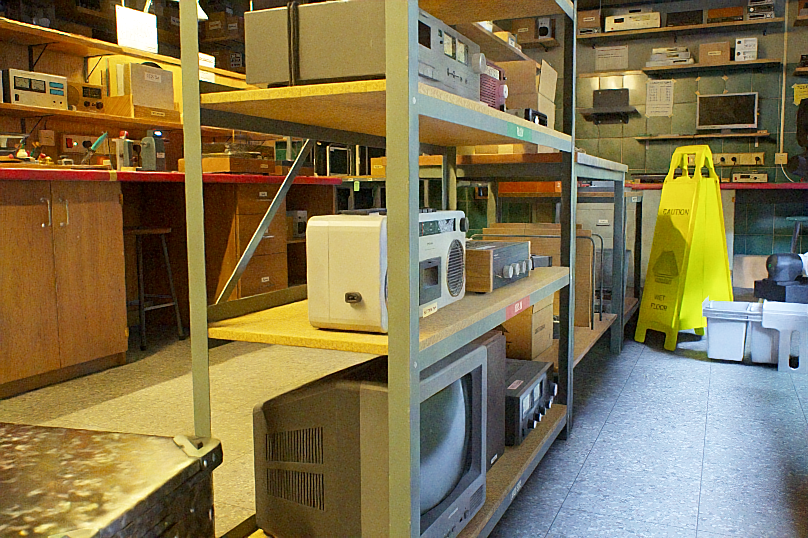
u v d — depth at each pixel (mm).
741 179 5546
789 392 2629
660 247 3486
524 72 2258
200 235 1166
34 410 2462
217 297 3884
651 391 2661
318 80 1104
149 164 3304
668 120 5957
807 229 5613
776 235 5707
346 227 1107
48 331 2733
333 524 1186
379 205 6589
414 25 1003
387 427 1118
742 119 5618
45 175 2659
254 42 1125
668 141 5973
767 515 1629
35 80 3130
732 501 1707
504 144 2155
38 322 2691
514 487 1608
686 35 5837
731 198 5212
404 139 1003
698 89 5841
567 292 2130
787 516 1623
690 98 5871
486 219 6688
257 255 3991
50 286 2735
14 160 2649
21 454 1080
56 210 2747
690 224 3336
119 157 3323
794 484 1800
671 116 5946
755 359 3001
